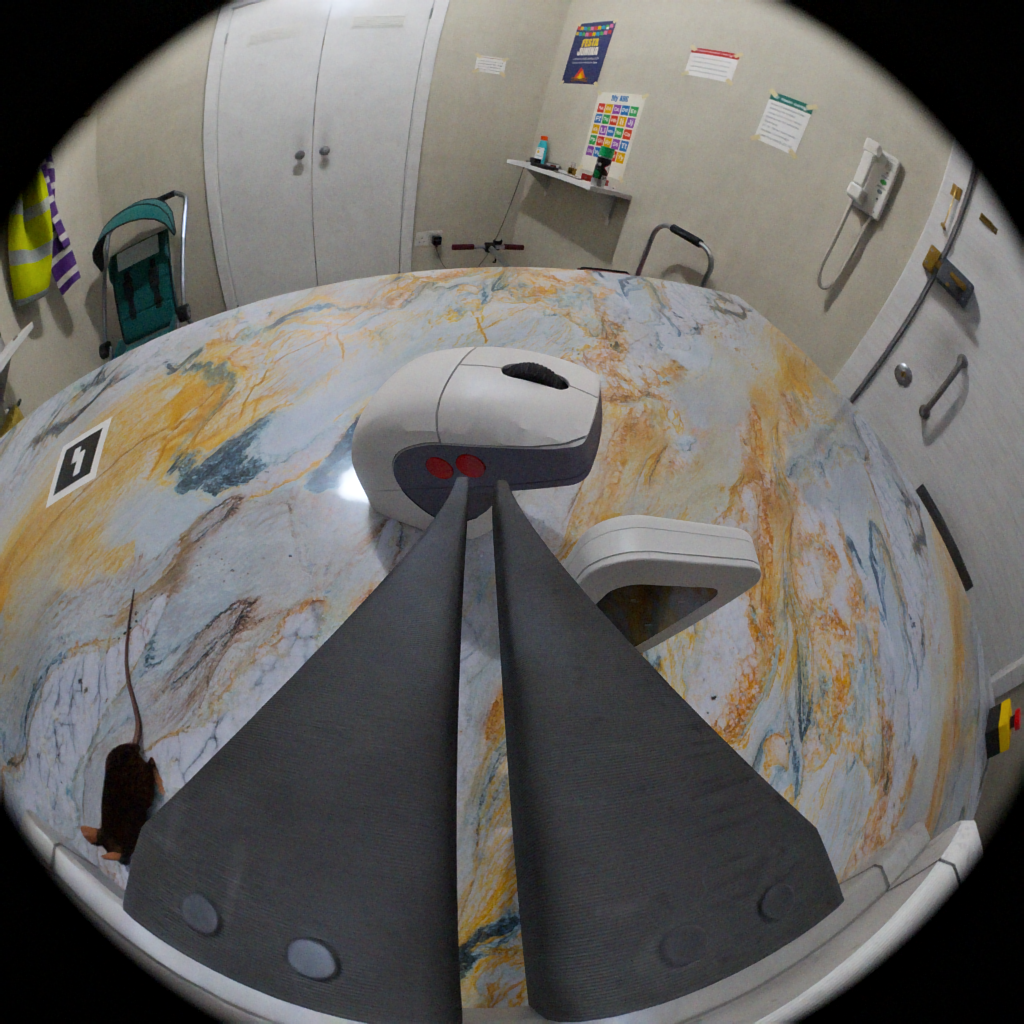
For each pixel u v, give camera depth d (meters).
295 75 0.566
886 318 0.477
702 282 0.869
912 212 0.258
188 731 0.114
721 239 0.824
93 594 0.128
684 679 0.175
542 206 1.492
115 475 0.173
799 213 0.558
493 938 0.090
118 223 0.492
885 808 0.119
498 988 0.070
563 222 1.417
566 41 0.714
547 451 0.132
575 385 0.141
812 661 0.189
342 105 0.821
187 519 0.172
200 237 1.011
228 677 0.135
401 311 0.318
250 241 1.192
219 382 0.235
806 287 0.659
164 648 0.131
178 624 0.141
